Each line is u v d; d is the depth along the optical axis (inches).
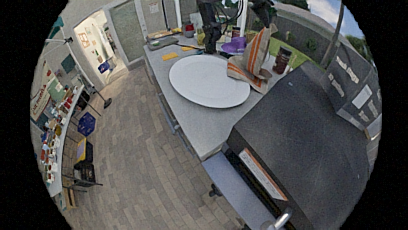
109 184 29.37
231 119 10.01
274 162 4.25
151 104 59.18
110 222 16.06
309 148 3.52
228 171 8.68
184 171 37.29
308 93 4.75
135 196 28.81
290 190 3.25
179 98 11.93
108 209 20.65
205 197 30.95
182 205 28.83
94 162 34.49
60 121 15.51
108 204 22.46
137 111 56.42
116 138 45.28
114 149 41.25
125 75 87.50
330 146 2.77
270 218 5.17
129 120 52.58
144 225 20.90
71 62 38.36
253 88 12.66
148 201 28.44
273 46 133.44
